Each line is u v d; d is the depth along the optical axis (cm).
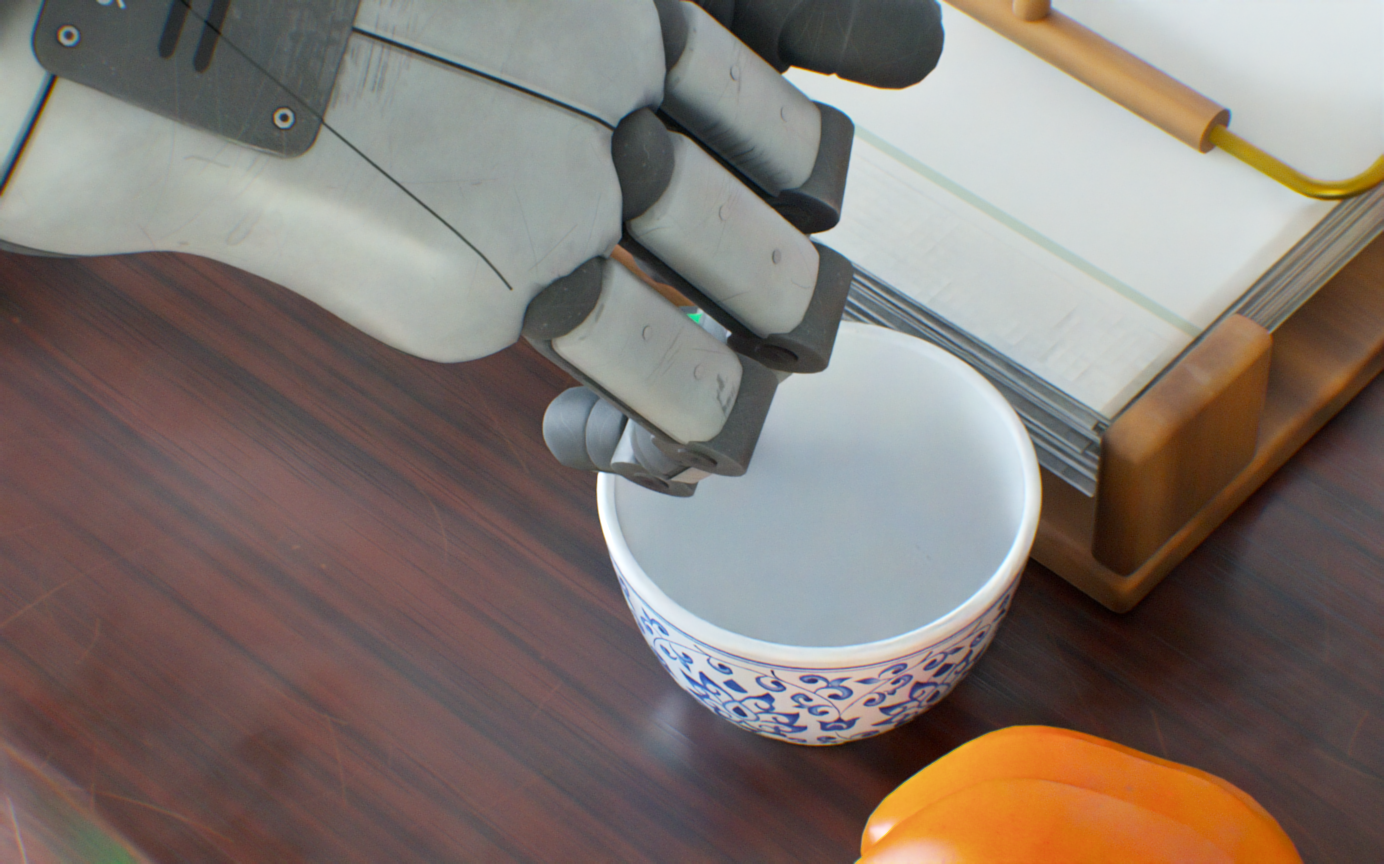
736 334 56.9
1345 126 81.2
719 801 74.7
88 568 78.8
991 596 70.8
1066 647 77.0
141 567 78.8
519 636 77.5
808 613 76.5
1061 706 76.1
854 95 82.1
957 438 75.5
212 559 78.9
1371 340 80.7
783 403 76.5
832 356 75.7
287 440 81.0
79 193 51.5
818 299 57.0
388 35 52.3
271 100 51.5
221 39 51.5
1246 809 66.7
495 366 82.3
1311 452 80.3
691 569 76.6
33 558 79.0
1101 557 76.4
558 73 52.9
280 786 75.1
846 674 70.4
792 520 77.6
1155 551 76.7
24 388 82.1
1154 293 78.1
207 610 78.0
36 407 81.7
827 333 57.1
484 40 52.6
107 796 75.0
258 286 83.9
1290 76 82.2
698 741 75.7
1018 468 73.3
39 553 79.1
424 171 52.0
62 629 77.8
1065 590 78.0
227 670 77.0
